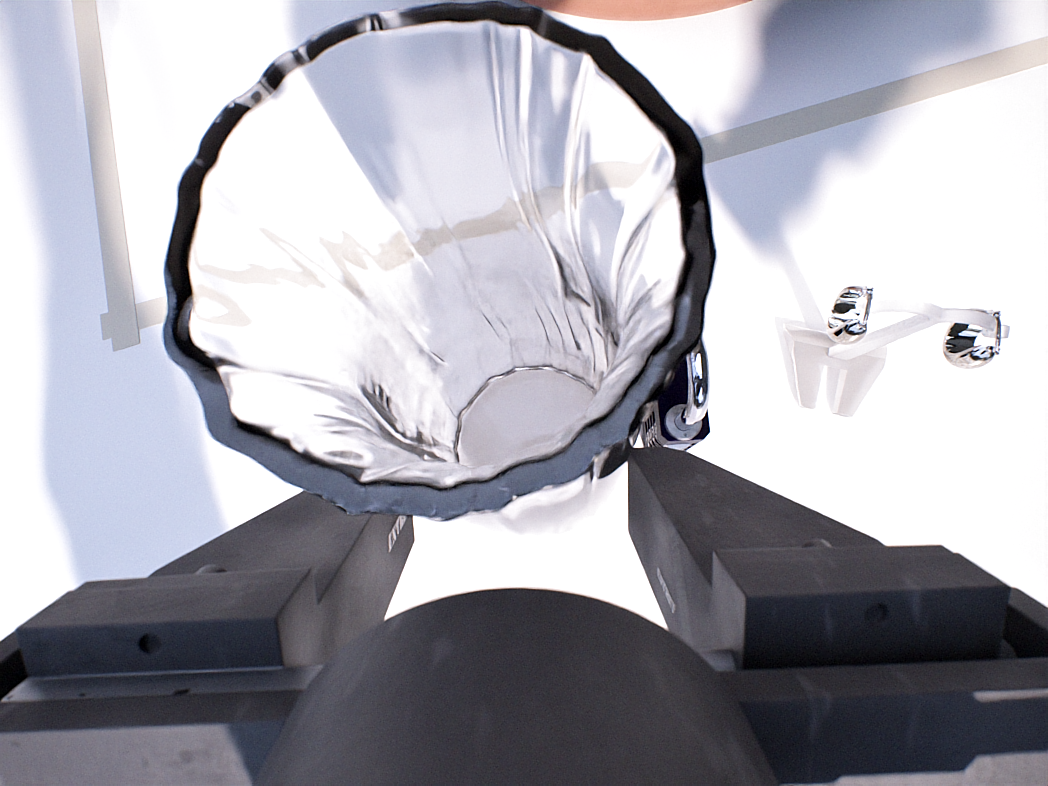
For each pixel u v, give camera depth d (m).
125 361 0.295
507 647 0.051
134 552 0.273
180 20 0.339
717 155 0.289
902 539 0.244
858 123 0.286
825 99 0.290
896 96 0.287
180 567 0.102
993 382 0.254
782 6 0.304
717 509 0.115
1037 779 0.066
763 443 0.257
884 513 0.246
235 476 0.276
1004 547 0.239
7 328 0.305
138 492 0.279
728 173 0.286
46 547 0.277
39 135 0.330
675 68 0.302
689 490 0.125
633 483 0.150
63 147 0.327
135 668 0.075
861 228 0.274
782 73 0.295
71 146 0.327
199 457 0.280
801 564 0.081
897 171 0.279
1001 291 0.262
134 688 0.072
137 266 0.306
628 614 0.060
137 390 0.291
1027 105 0.280
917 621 0.074
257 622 0.074
